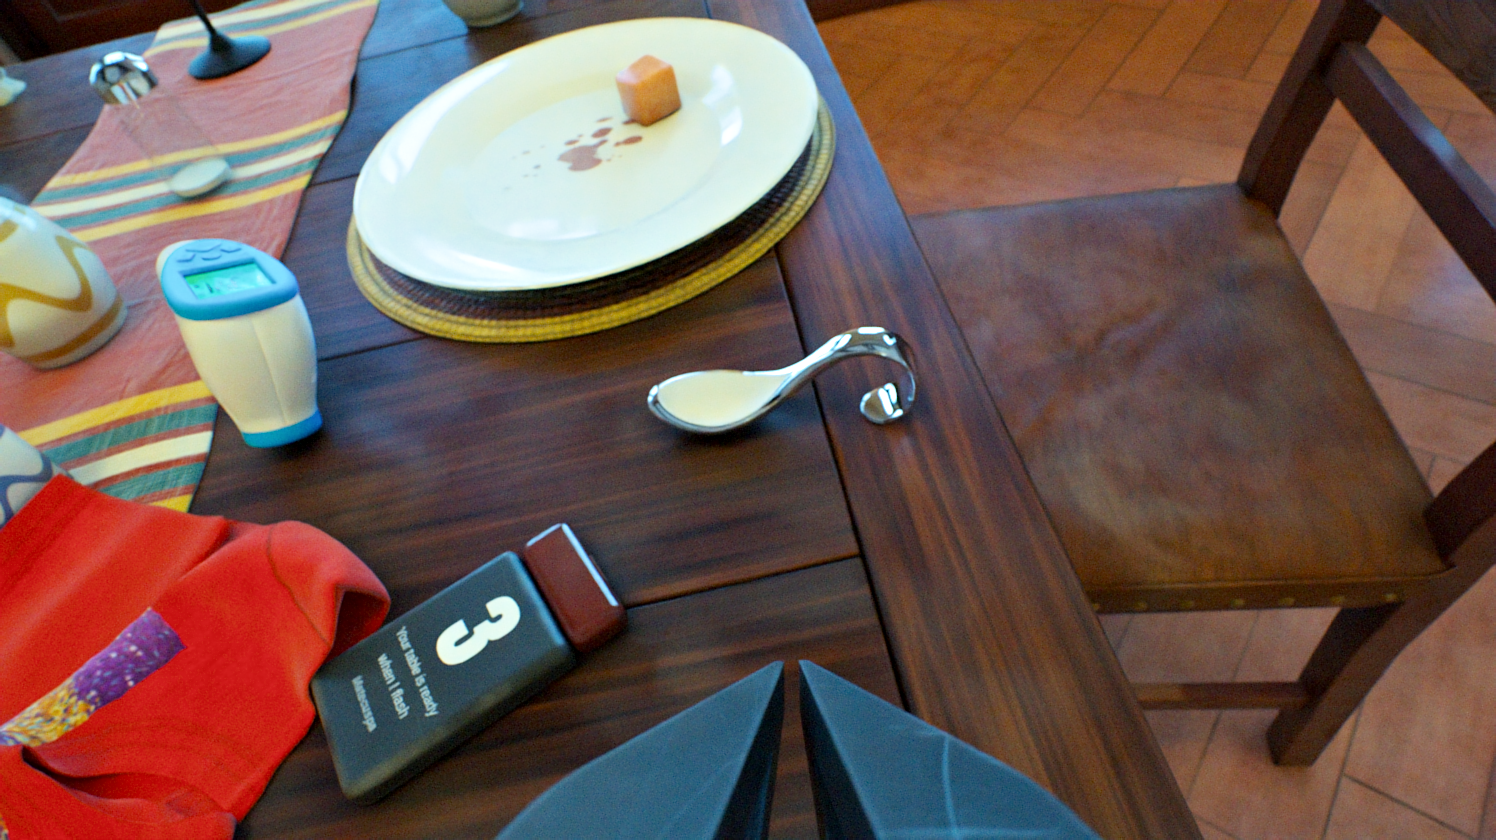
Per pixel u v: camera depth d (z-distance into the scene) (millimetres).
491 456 352
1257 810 874
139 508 359
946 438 319
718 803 81
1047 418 674
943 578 282
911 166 1715
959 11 2111
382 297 431
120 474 380
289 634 294
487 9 630
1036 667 257
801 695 136
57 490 361
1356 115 656
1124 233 799
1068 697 250
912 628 272
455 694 267
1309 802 871
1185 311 731
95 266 436
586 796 82
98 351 447
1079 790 233
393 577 320
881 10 2184
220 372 330
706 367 366
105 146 614
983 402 328
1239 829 865
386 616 309
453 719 262
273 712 288
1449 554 547
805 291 387
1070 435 660
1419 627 628
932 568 285
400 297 429
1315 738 824
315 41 681
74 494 364
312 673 279
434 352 403
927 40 2042
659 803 80
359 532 337
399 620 289
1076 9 2021
